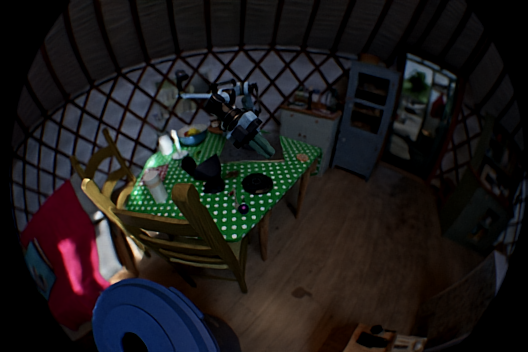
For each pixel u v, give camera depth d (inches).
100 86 40.60
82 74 25.49
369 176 72.81
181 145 44.32
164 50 50.78
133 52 39.49
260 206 26.05
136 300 11.32
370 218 56.66
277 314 31.58
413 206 58.82
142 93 59.29
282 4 36.06
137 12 21.06
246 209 23.84
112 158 59.43
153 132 73.18
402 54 49.58
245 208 23.79
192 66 64.70
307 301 34.24
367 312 27.95
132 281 14.00
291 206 63.98
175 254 23.27
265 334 26.73
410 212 56.15
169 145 40.03
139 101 60.35
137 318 9.09
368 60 48.10
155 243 19.08
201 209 12.78
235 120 15.91
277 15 42.69
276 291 37.25
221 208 25.50
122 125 59.22
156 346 6.94
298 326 28.33
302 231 54.20
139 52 42.19
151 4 21.01
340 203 64.48
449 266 27.59
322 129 66.19
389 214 57.11
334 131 69.77
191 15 35.66
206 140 46.44
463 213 30.01
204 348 9.10
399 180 75.91
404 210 57.70
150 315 10.31
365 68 50.30
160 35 39.23
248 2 35.41
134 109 60.53
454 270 24.57
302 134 73.77
